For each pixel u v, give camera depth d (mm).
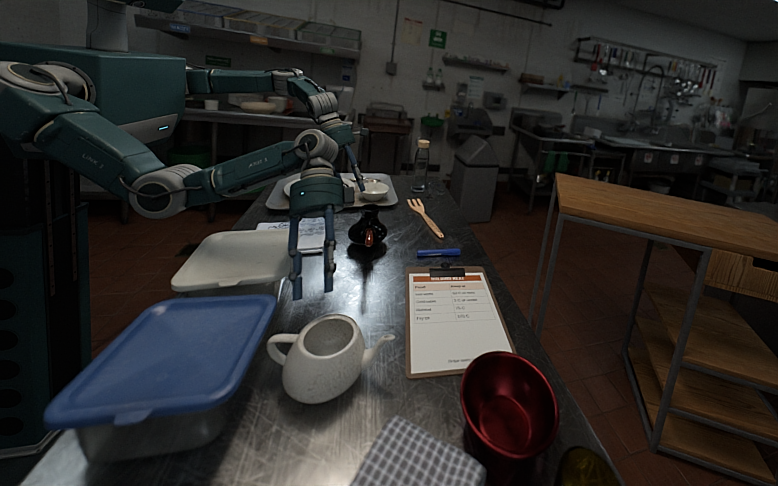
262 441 431
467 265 902
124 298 1638
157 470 388
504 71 3752
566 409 536
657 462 1253
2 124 556
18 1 2164
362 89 3305
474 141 3090
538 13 3825
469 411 492
